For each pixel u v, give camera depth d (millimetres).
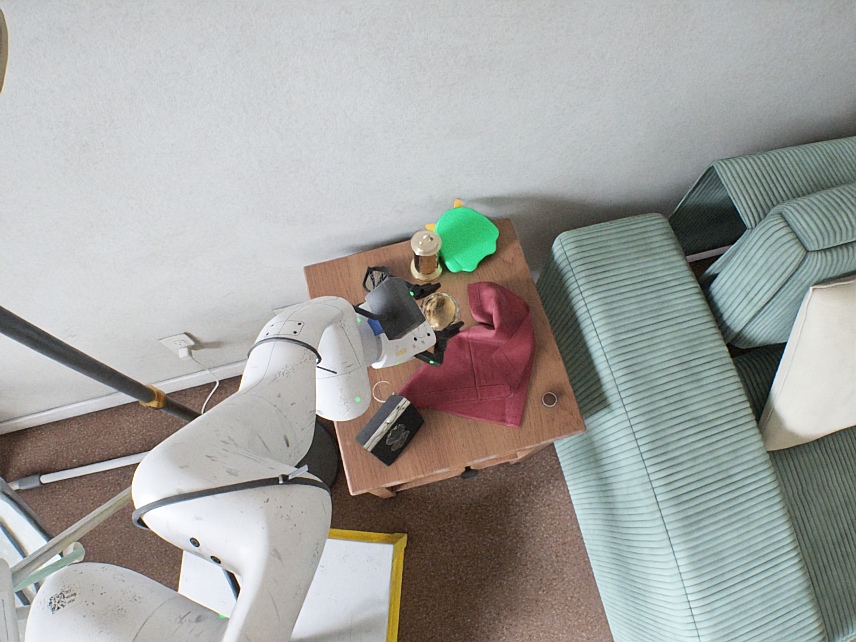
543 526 1378
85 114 576
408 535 1380
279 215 892
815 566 903
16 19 432
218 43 549
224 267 997
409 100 719
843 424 903
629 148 962
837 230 717
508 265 1001
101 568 325
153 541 1378
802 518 941
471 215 976
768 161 872
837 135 1083
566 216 1163
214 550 324
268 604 300
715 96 859
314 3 537
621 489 952
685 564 797
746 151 1069
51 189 668
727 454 852
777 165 868
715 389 891
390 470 877
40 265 814
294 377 472
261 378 470
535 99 777
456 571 1345
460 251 973
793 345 831
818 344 781
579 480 1208
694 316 938
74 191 688
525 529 1377
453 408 909
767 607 757
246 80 611
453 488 1420
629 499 923
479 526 1383
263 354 489
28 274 825
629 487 916
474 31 629
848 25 725
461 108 760
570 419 899
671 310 944
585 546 1356
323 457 1435
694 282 966
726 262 937
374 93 690
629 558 974
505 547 1363
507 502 1403
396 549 900
